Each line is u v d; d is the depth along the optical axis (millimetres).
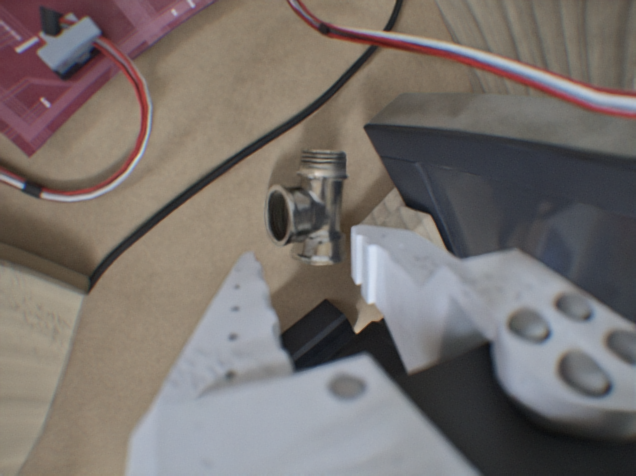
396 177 162
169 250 135
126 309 131
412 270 74
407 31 161
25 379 98
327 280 183
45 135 91
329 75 148
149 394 147
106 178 113
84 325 122
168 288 139
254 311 65
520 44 143
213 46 118
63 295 100
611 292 96
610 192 69
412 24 161
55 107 90
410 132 125
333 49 144
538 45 135
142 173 120
